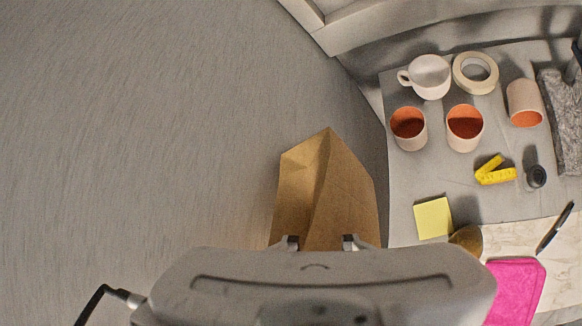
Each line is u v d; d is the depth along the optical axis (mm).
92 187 130
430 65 394
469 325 51
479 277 63
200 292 93
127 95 158
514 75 269
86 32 120
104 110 141
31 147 89
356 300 70
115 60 147
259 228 268
